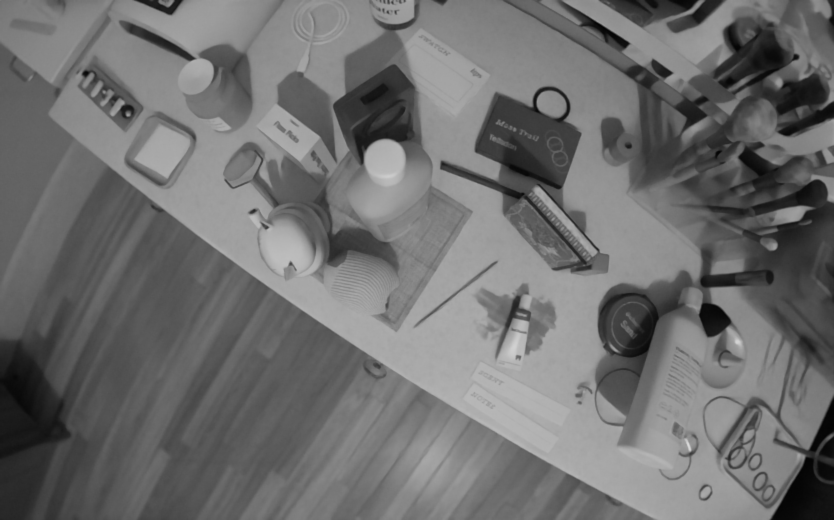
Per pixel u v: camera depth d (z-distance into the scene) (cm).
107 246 123.2
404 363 45.5
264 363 119.2
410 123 44.1
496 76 48.8
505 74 48.8
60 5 50.2
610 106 48.3
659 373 38.4
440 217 47.0
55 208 113.2
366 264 42.3
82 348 119.8
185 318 120.7
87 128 48.9
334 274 42.2
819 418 43.7
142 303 121.2
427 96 47.9
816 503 39.0
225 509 114.4
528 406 44.7
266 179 47.7
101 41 50.4
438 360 45.5
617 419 44.5
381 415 117.4
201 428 117.1
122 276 122.2
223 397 118.1
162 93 49.2
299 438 116.8
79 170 115.5
